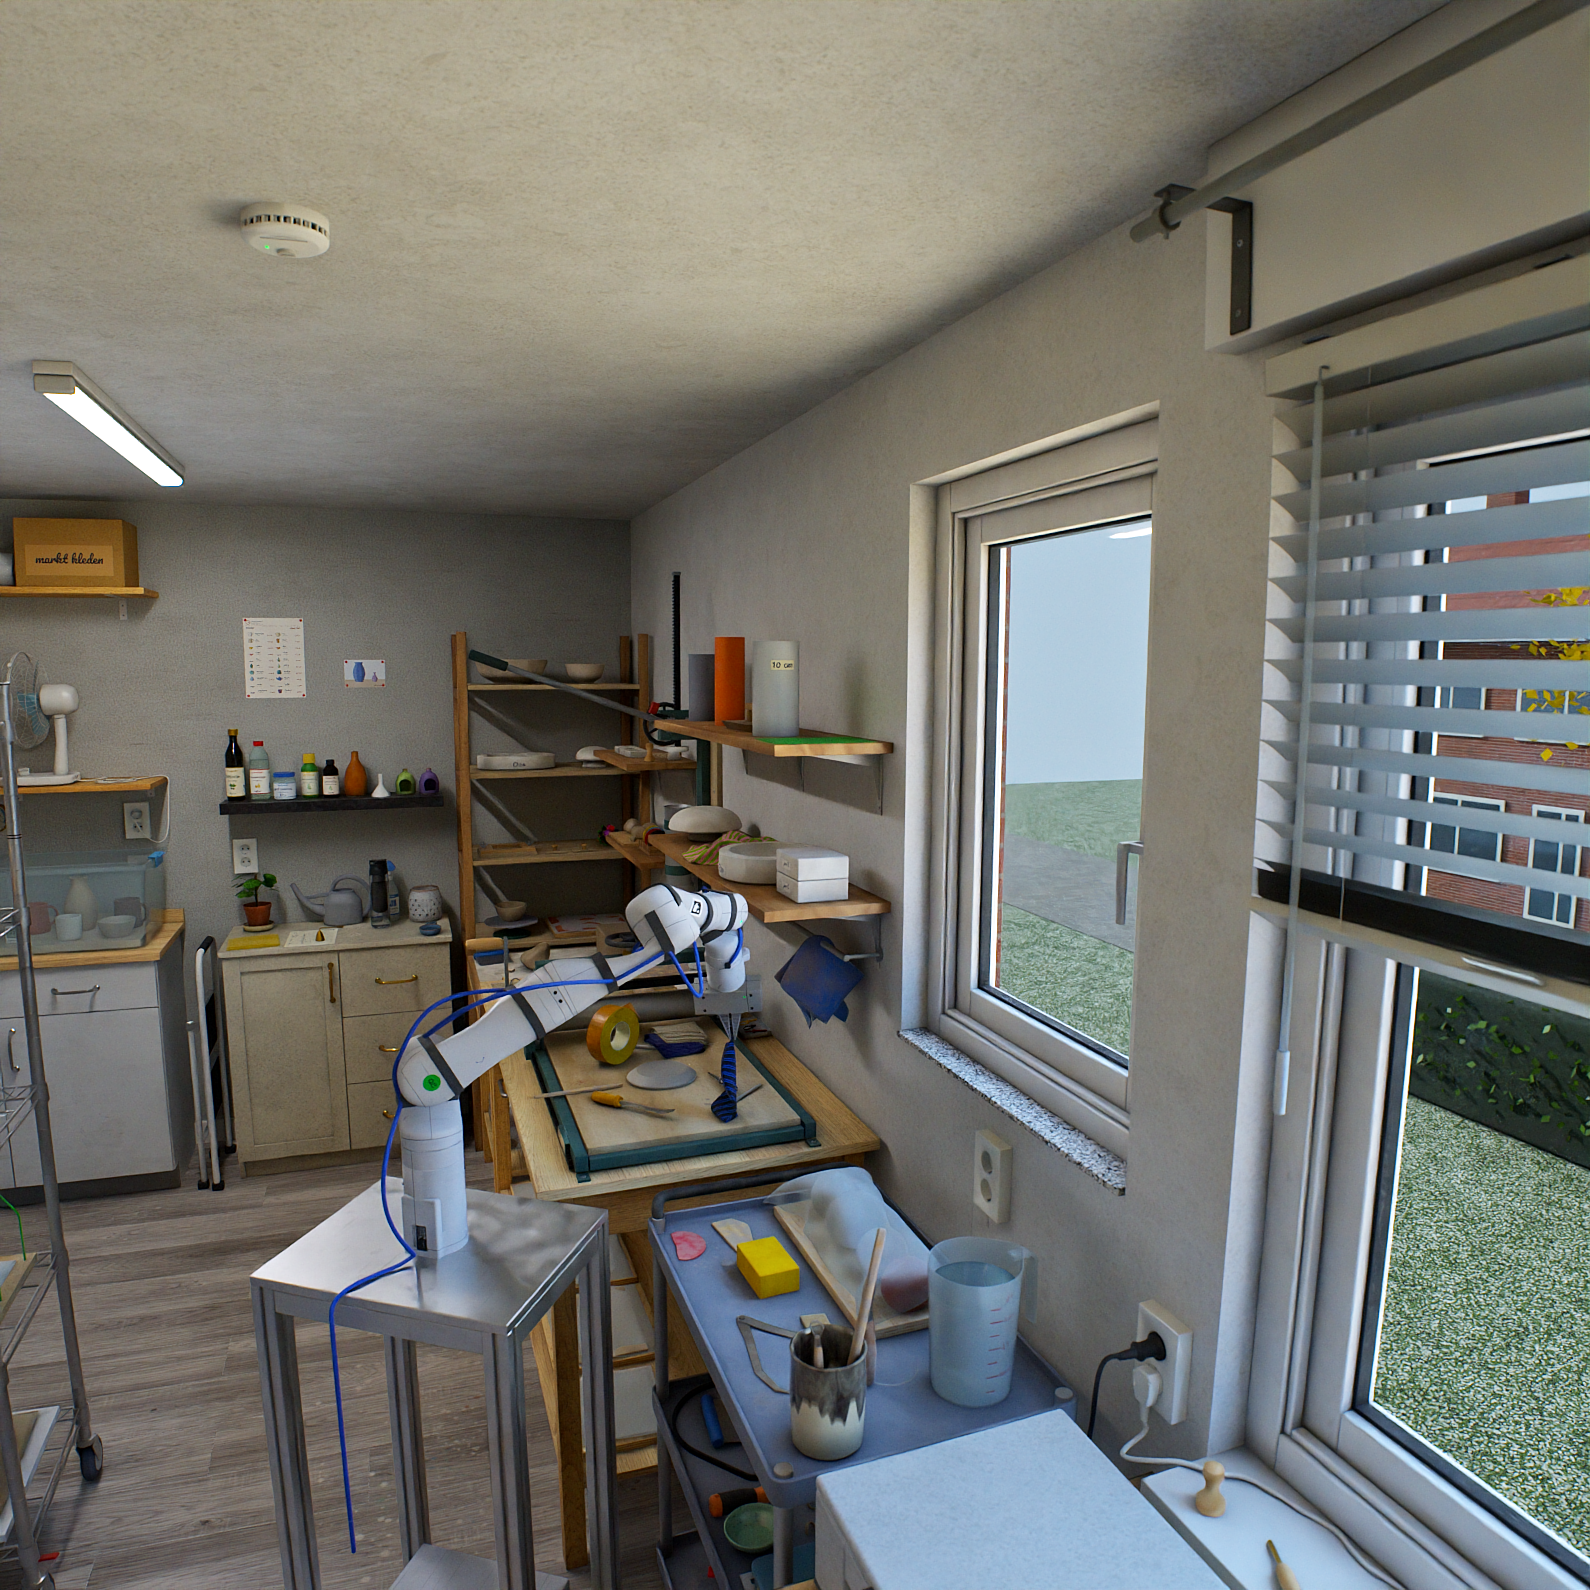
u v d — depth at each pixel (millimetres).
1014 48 996
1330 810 1199
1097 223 1406
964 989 2081
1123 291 1412
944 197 1336
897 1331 1631
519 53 1005
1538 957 891
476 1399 2653
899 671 2102
